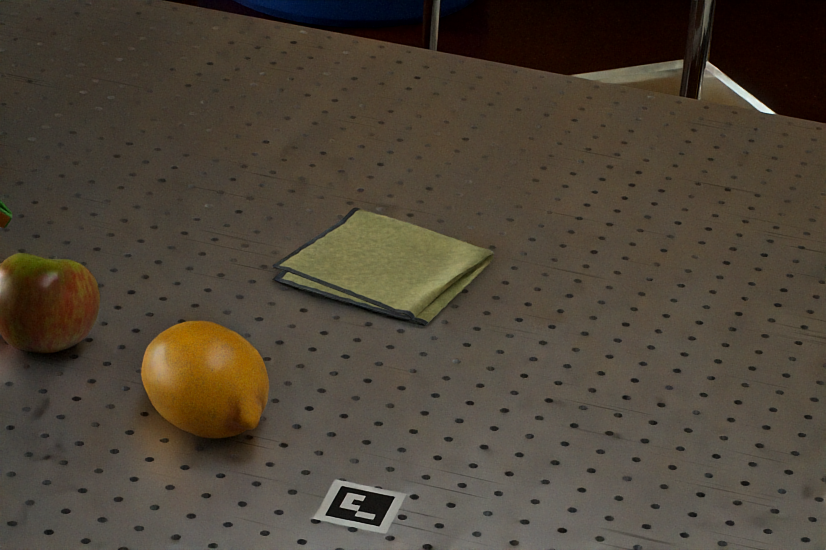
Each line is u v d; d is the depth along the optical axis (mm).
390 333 1732
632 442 1632
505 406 1659
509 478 1584
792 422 1668
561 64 4361
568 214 1908
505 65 2142
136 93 2041
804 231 1911
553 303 1785
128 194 1885
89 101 2021
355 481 1569
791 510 1575
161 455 1579
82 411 1617
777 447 1639
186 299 1753
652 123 2061
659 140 2033
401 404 1652
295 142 1983
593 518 1552
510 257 1841
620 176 1971
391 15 4422
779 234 1904
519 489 1574
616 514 1558
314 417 1631
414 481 1574
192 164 1936
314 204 1892
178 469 1567
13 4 2181
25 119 1984
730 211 1931
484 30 4467
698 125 2064
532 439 1626
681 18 4579
